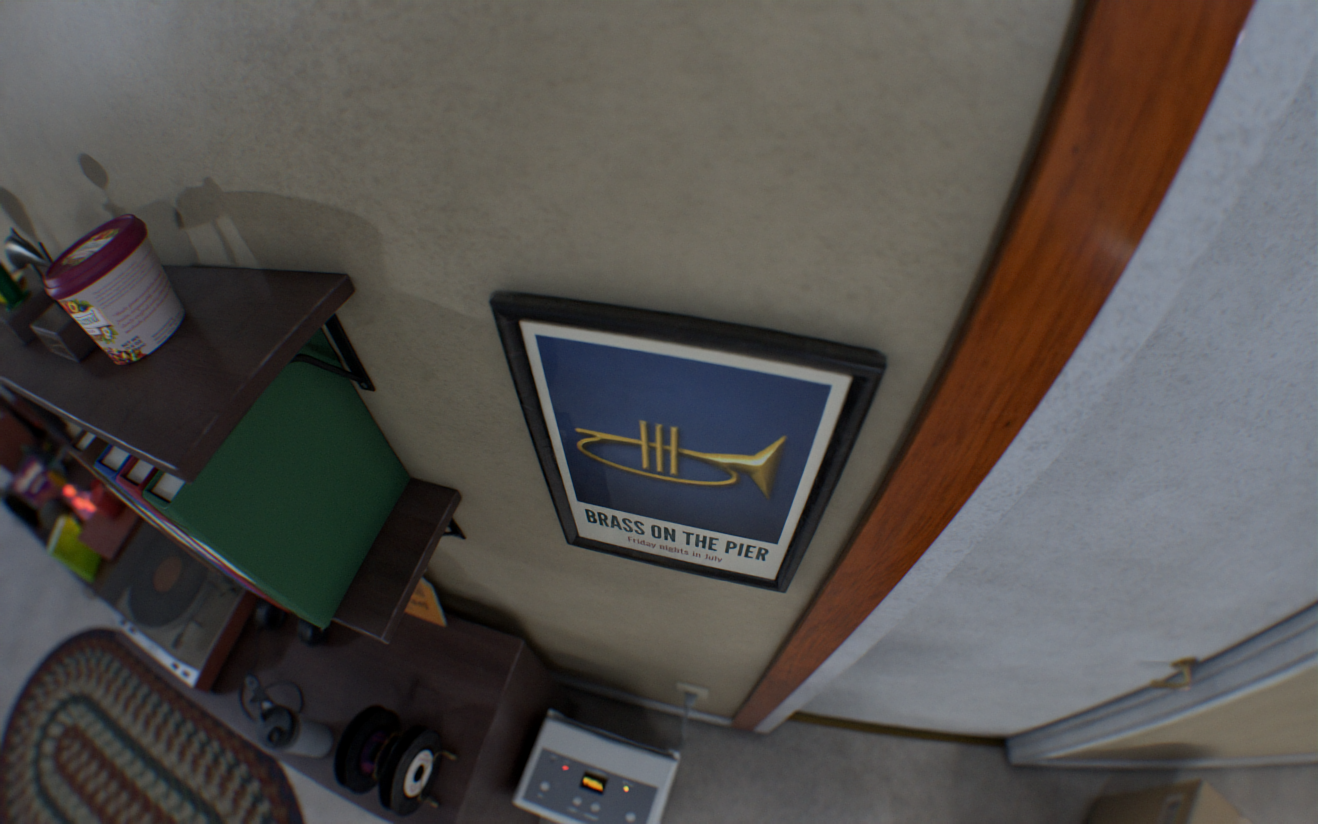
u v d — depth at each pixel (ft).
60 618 5.222
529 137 0.970
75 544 3.849
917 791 4.688
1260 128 0.495
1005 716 4.218
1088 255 0.790
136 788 3.990
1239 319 0.999
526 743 3.846
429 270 1.322
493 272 1.281
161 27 0.794
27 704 4.232
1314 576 1.627
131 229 1.020
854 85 0.756
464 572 3.320
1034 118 0.694
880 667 3.640
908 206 0.898
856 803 4.663
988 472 1.308
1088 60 0.551
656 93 0.852
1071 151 0.668
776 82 0.788
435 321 1.477
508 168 1.037
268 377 1.178
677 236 1.087
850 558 1.825
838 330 1.170
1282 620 1.988
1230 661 2.337
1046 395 1.076
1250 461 1.317
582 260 1.193
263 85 0.931
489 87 0.894
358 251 1.319
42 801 3.477
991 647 2.972
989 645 2.952
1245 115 0.495
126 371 1.151
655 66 0.812
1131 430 1.419
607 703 5.413
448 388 1.726
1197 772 4.238
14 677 4.429
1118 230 0.732
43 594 5.414
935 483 1.399
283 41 0.838
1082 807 4.295
